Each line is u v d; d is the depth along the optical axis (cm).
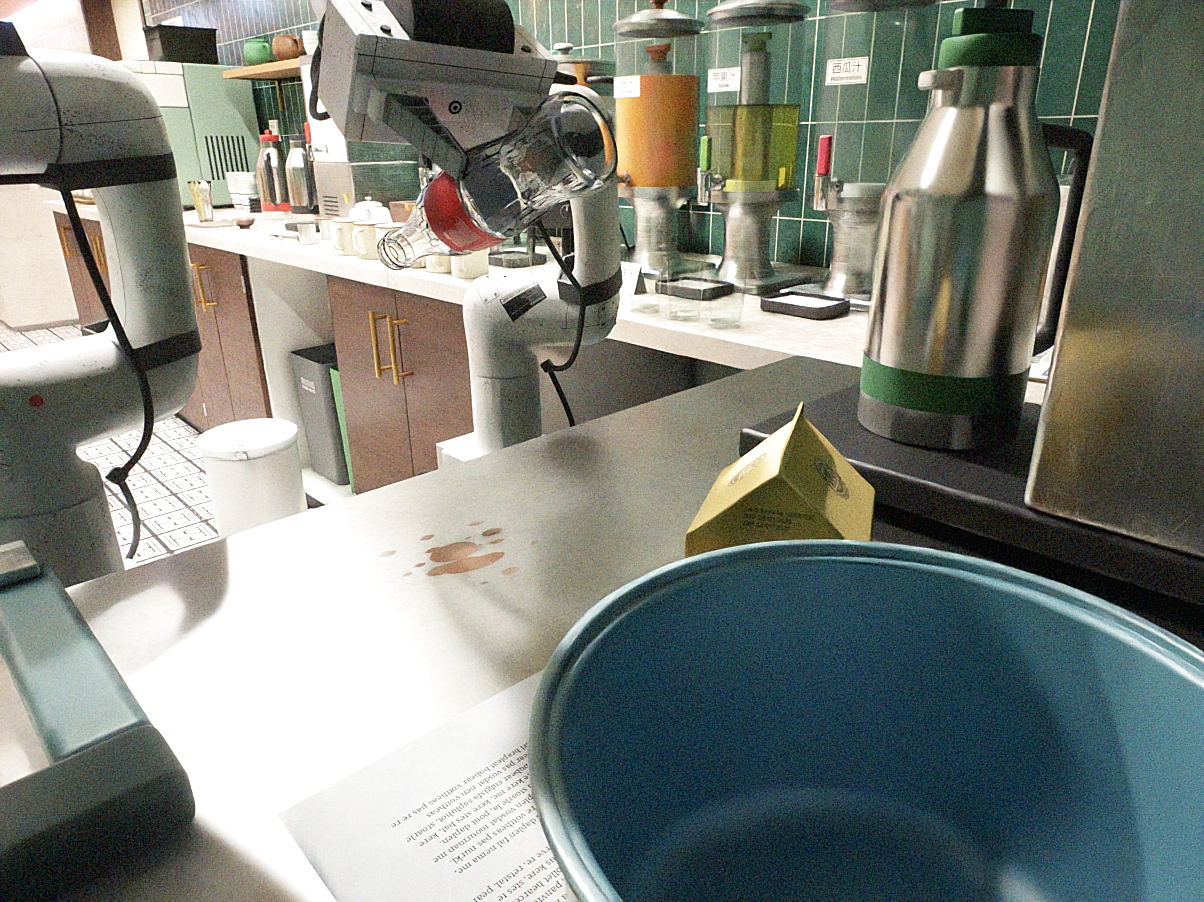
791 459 35.4
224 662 44.7
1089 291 46.7
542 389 177.9
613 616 27.2
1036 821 29.9
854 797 33.9
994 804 31.2
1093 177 45.1
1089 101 135.0
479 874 31.6
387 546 57.4
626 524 60.3
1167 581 47.6
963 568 29.9
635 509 62.7
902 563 30.5
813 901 30.2
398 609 49.6
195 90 335.8
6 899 29.2
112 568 63.0
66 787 32.1
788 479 33.7
